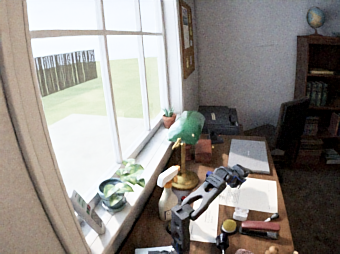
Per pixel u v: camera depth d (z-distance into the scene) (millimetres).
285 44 1822
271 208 668
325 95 1545
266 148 1107
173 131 769
